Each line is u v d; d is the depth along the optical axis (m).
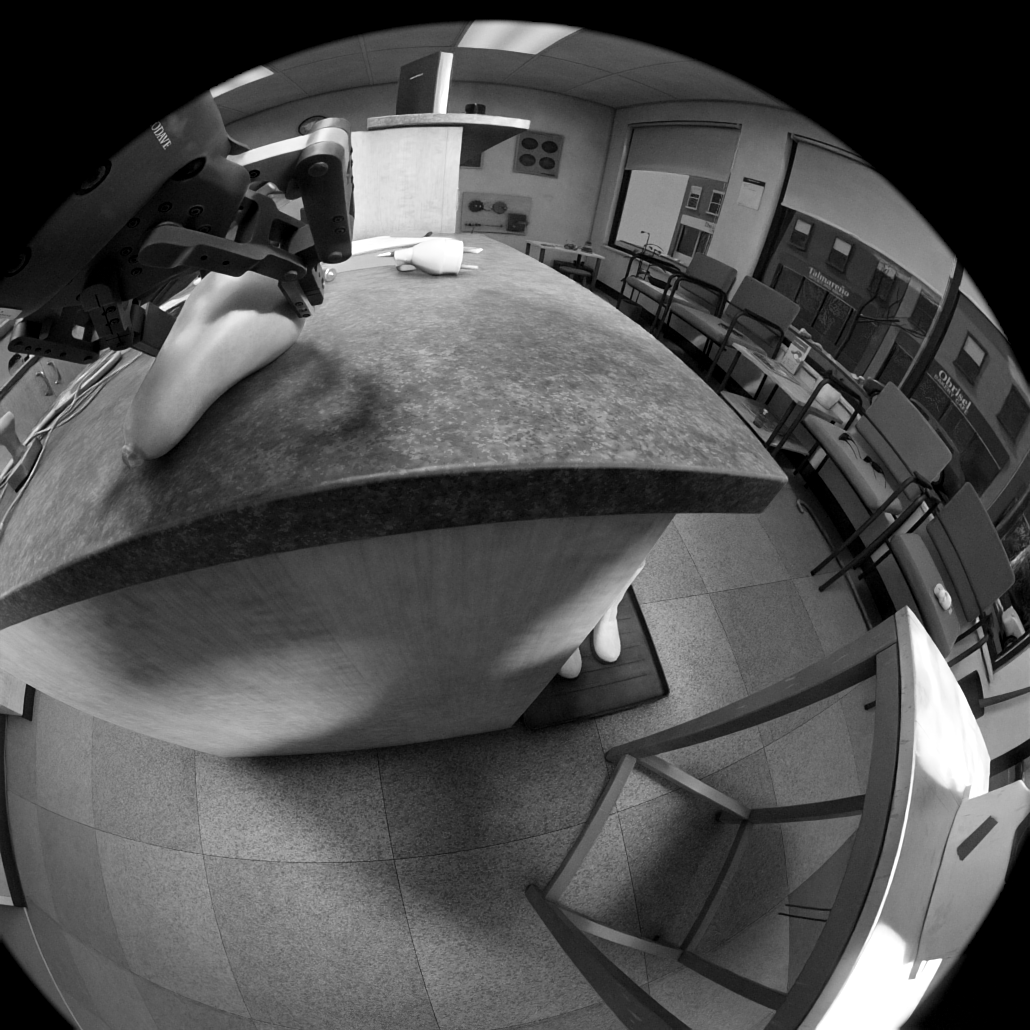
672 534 1.102
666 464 0.119
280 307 0.107
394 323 0.167
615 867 0.649
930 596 0.549
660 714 0.823
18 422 0.360
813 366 1.145
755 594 1.025
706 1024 0.380
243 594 0.169
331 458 0.106
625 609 0.947
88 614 0.137
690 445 0.128
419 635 0.258
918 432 0.594
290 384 0.131
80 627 0.144
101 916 0.332
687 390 0.156
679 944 0.540
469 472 0.109
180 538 0.098
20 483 0.102
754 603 1.007
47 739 0.544
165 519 0.092
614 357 0.163
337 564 0.167
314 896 0.568
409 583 0.195
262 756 0.701
